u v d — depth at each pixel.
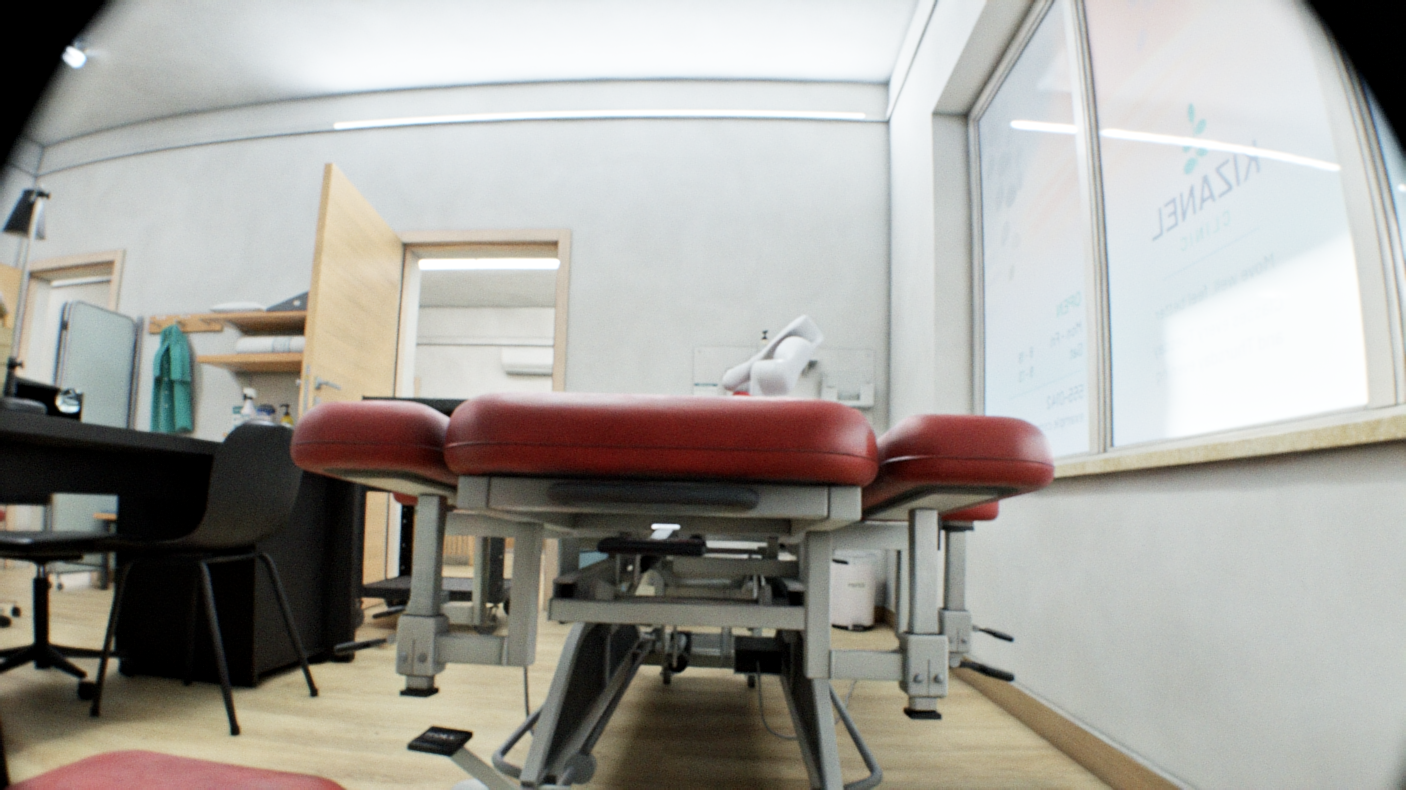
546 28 3.333
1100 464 1.453
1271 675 0.950
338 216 2.929
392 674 2.186
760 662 1.782
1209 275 1.378
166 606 1.921
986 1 2.174
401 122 3.815
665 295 3.736
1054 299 2.151
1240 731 1.008
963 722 1.860
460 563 6.140
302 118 3.874
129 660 1.883
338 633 2.300
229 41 3.247
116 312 3.637
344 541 2.314
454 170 3.817
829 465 0.523
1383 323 0.892
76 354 3.372
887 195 3.716
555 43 3.459
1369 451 0.781
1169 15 1.435
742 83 3.777
